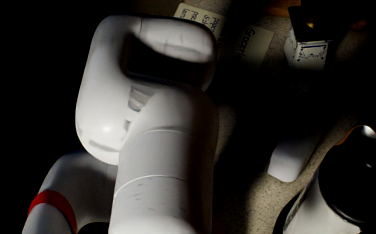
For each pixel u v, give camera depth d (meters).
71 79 2.259
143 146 0.569
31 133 2.153
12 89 2.236
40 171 2.086
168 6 2.422
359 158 0.830
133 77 0.614
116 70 0.616
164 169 0.546
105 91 0.601
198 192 0.545
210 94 1.142
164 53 0.666
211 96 1.140
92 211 0.750
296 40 1.081
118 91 0.599
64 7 2.415
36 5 2.419
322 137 1.104
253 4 1.217
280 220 1.008
